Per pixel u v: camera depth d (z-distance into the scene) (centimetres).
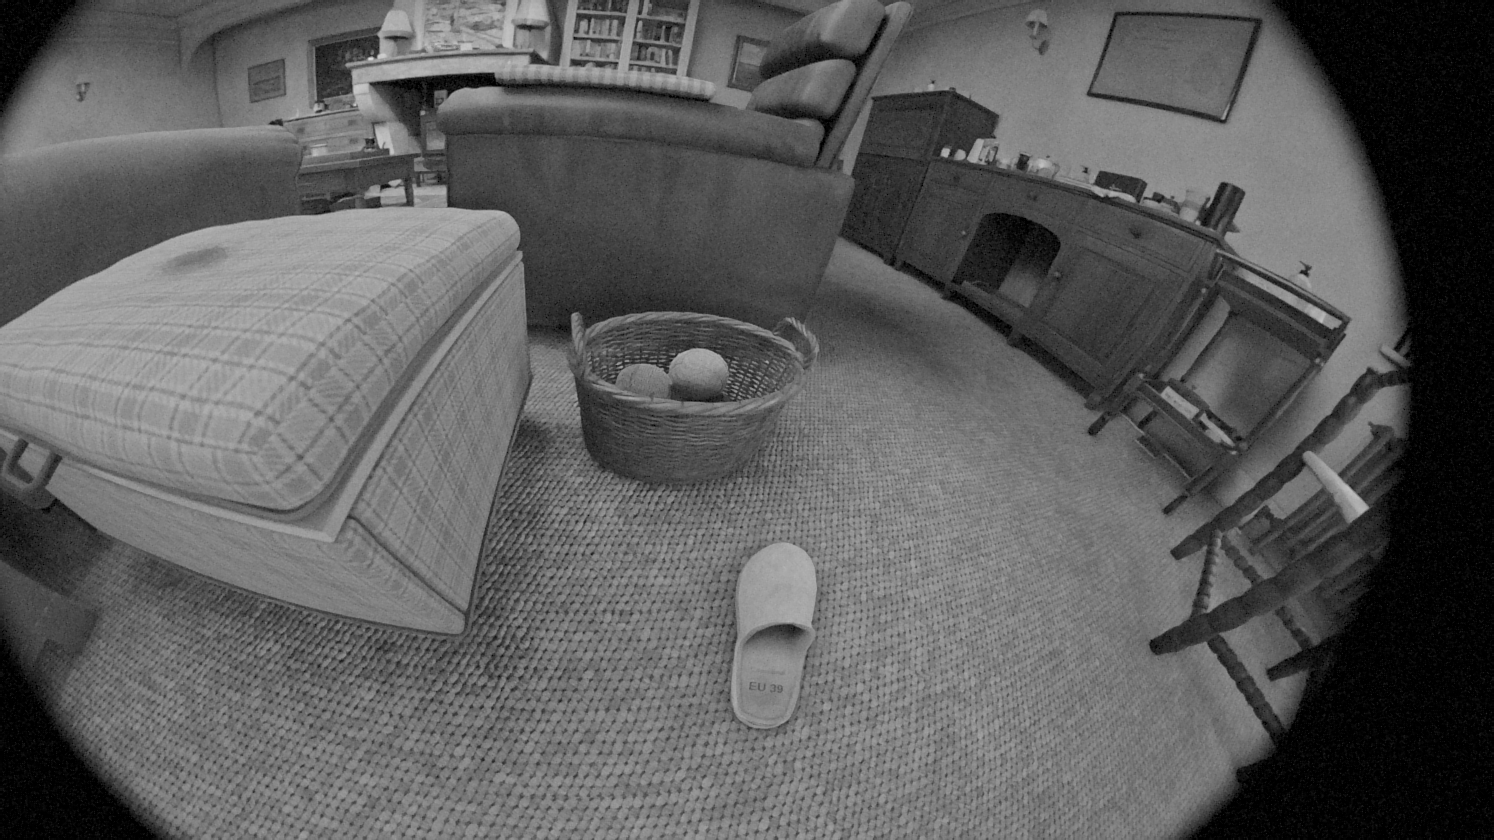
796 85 68.7
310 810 10.7
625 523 50.7
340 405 14.2
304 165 113.1
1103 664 28.6
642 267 76.0
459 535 28.9
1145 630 31.4
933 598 43.0
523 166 59.3
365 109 220.0
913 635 38.1
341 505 14.0
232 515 11.4
